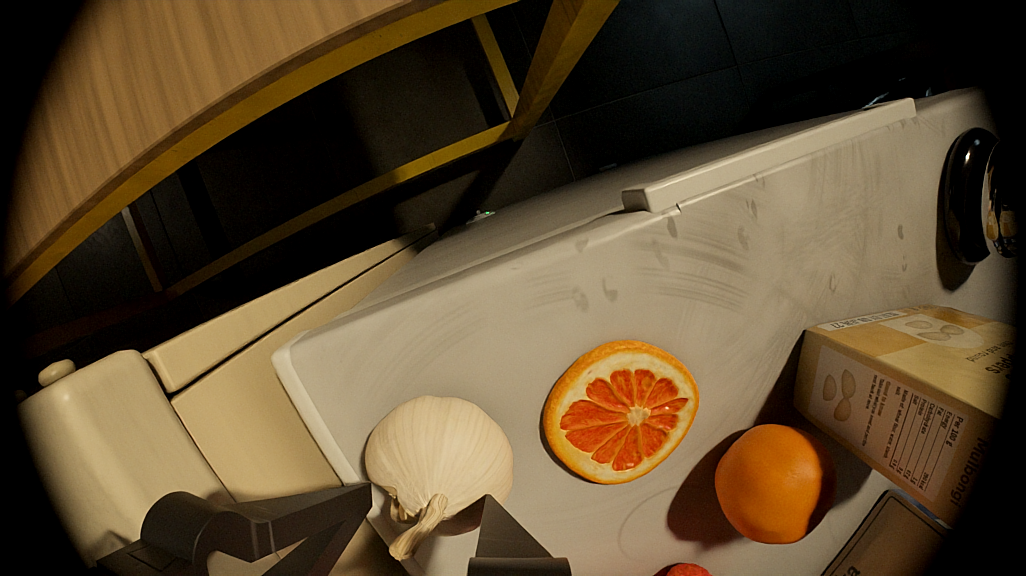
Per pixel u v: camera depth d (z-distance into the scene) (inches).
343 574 6.11
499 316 6.01
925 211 6.26
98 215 7.99
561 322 6.11
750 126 38.75
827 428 5.75
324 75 8.23
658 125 38.14
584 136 37.92
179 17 6.14
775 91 36.16
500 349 6.13
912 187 6.11
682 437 6.49
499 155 37.76
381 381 6.11
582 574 7.46
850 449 5.17
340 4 6.50
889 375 4.49
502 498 5.25
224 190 36.14
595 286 6.02
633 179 14.95
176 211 36.04
